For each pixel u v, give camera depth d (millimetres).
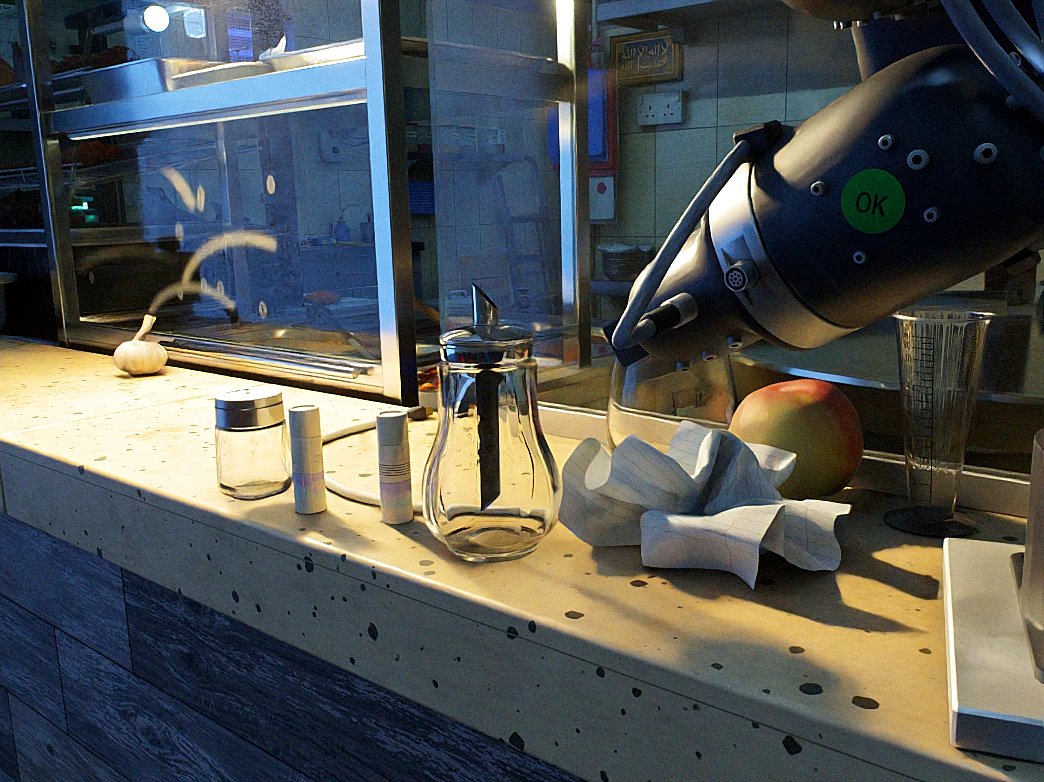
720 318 363
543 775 664
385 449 573
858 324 349
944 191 292
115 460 749
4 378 1134
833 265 323
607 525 551
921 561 502
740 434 585
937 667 391
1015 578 425
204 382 1072
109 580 1066
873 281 320
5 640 1313
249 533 597
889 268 314
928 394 526
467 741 711
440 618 491
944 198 292
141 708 1068
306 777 867
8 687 1337
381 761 787
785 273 335
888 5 302
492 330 501
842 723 354
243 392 646
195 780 1012
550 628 442
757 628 431
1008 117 286
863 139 303
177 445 791
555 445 757
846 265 320
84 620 1129
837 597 461
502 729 475
